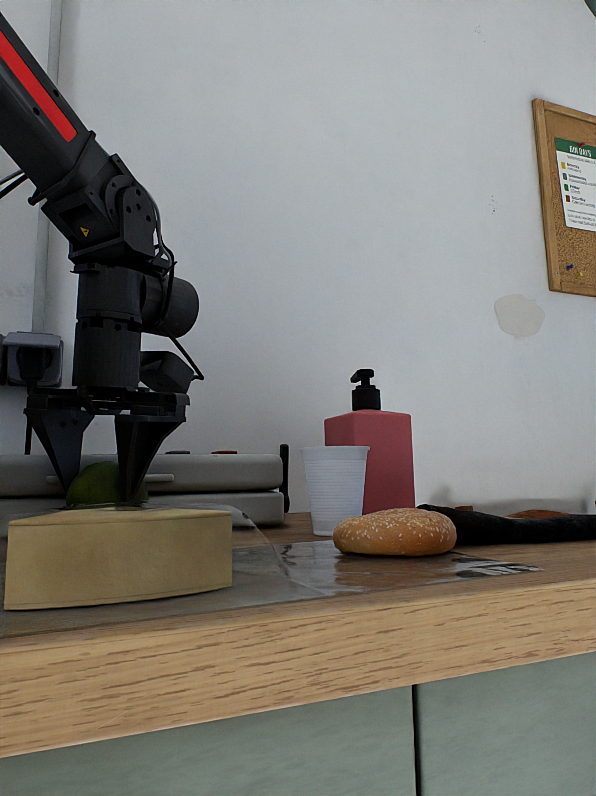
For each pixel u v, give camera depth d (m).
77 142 0.455
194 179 0.903
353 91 1.049
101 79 0.871
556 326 1.151
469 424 1.032
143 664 0.207
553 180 1.198
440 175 1.096
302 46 1.021
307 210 0.973
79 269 0.476
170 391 0.580
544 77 1.252
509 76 1.211
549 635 0.278
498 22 1.224
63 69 0.851
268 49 0.993
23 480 0.522
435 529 0.369
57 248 0.809
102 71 0.873
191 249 0.884
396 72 1.094
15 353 0.729
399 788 0.260
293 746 0.245
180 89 0.918
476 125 1.152
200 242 0.891
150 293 0.504
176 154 0.898
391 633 0.246
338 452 0.519
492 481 1.032
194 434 0.842
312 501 0.531
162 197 0.879
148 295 0.502
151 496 0.567
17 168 0.805
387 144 1.059
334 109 1.026
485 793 0.276
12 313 0.774
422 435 0.991
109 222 0.475
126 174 0.497
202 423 0.849
